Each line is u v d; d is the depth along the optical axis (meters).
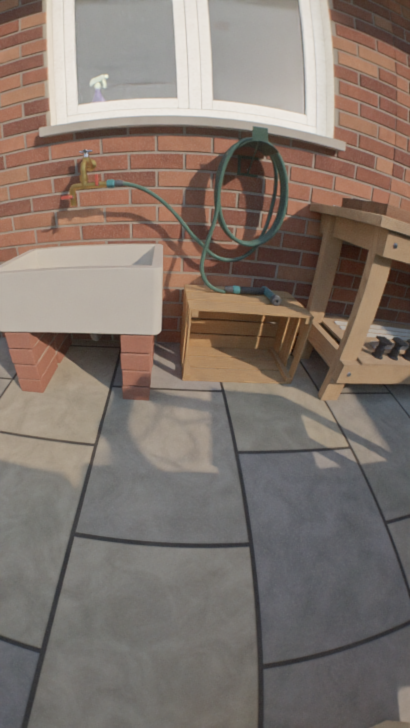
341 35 0.397
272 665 0.280
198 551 0.539
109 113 0.847
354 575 0.393
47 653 0.339
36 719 0.208
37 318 0.866
